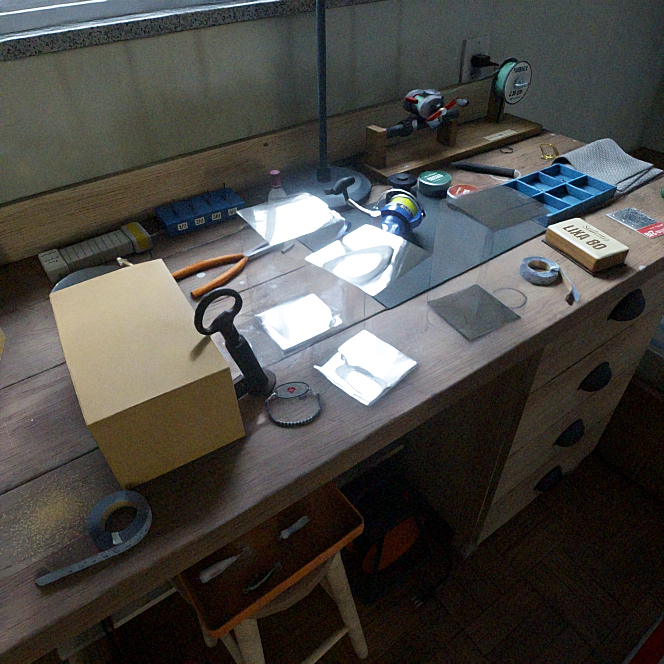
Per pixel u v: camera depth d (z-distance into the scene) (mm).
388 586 1244
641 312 894
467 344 630
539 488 1244
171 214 849
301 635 1179
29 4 676
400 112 1086
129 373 461
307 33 895
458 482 1167
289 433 533
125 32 706
